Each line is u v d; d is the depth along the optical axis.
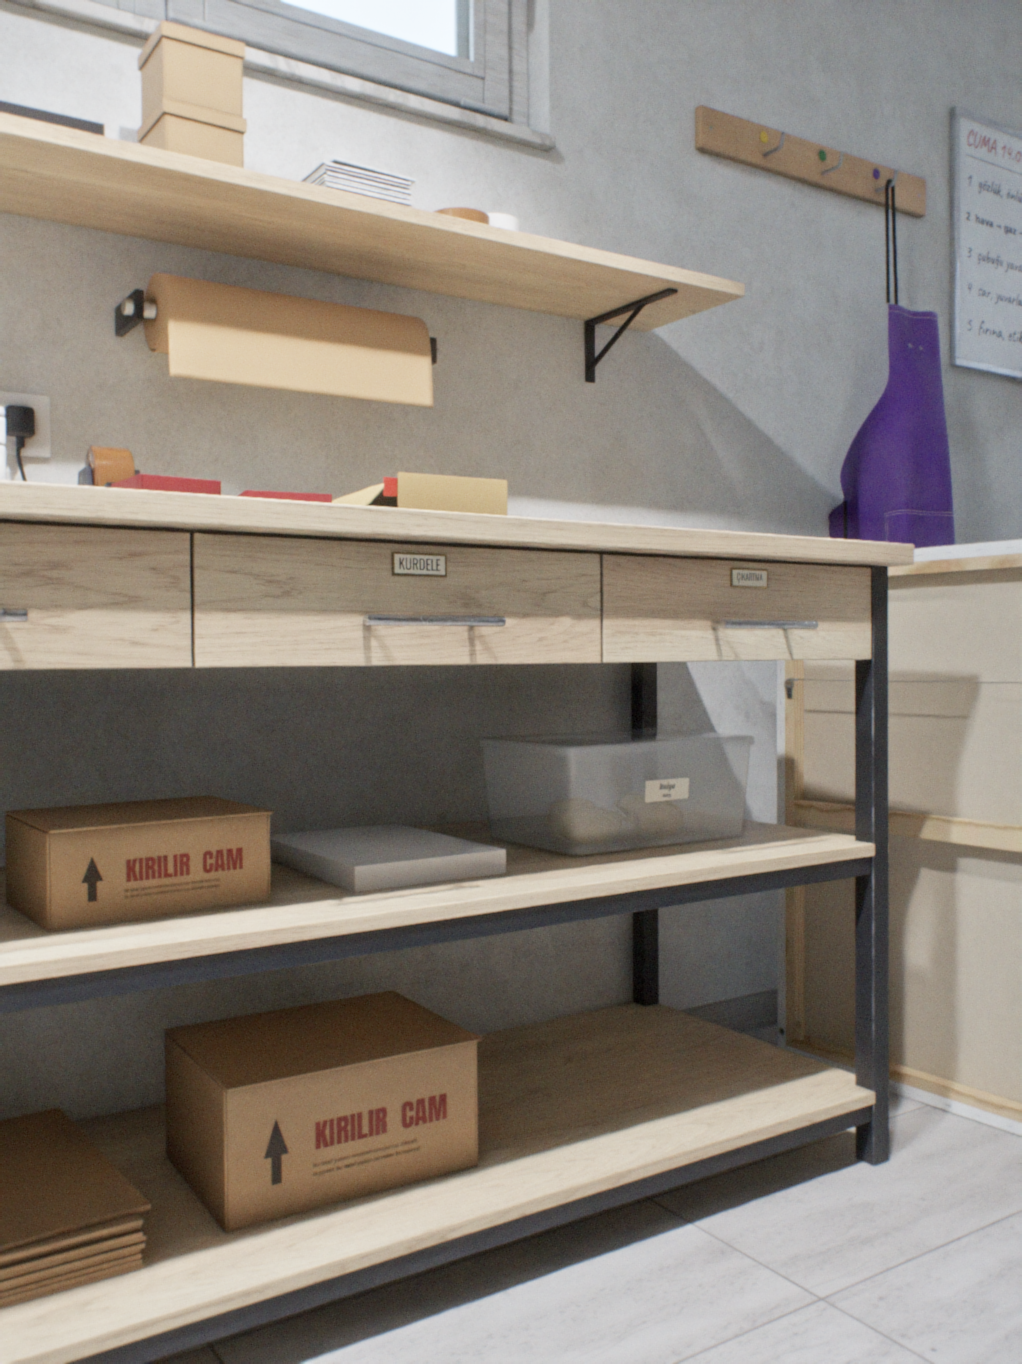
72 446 1.637
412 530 1.255
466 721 1.993
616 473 2.162
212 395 1.745
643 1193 1.488
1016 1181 1.672
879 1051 1.725
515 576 1.364
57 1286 1.188
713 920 2.309
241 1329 1.199
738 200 2.319
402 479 1.292
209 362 1.593
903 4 2.581
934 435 2.461
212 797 1.452
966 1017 1.931
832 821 2.101
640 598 1.467
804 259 2.423
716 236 2.289
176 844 1.268
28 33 1.598
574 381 2.107
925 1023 1.993
